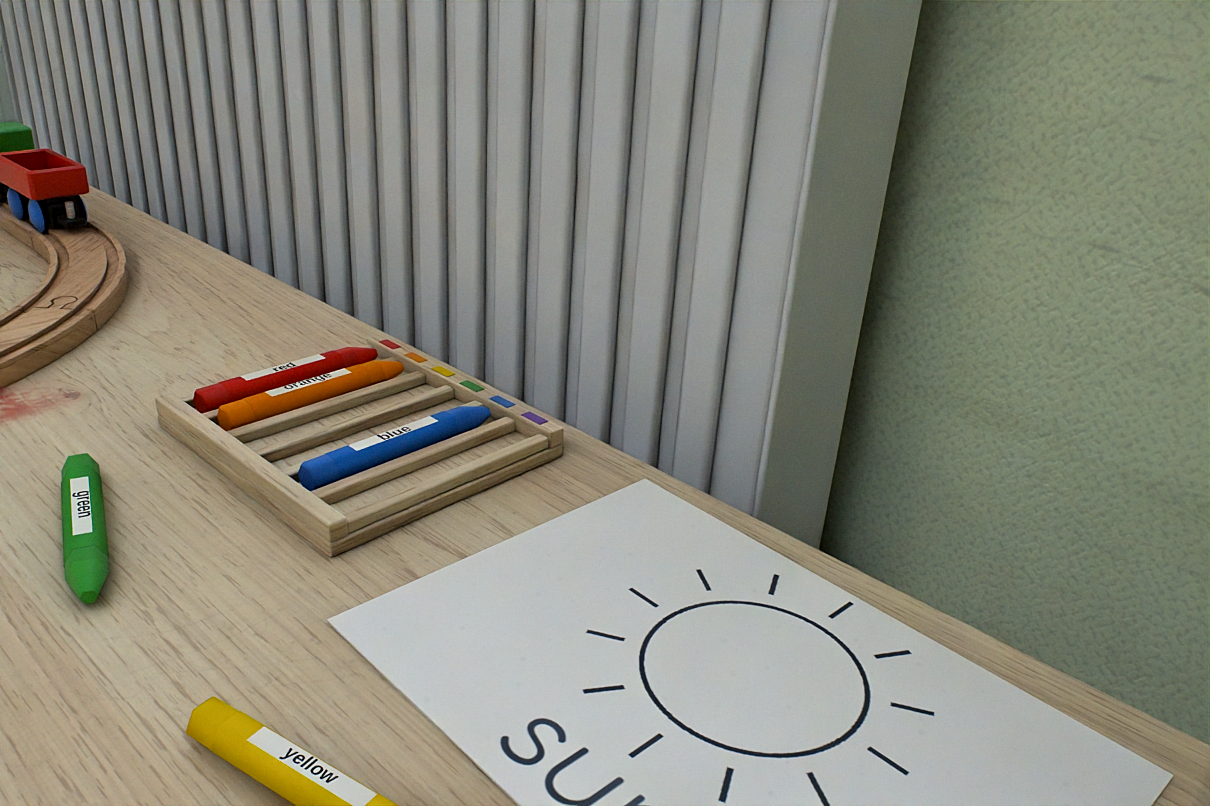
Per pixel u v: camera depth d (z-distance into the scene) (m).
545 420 0.428
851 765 0.278
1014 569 0.489
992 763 0.282
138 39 0.755
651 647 0.318
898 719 0.295
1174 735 0.298
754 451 0.454
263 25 0.625
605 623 0.328
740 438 0.458
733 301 0.438
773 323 0.426
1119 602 0.457
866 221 0.437
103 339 0.512
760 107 0.401
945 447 0.496
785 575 0.358
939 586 0.521
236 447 0.392
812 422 0.466
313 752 0.272
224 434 0.400
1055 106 0.415
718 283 0.433
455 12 0.500
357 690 0.294
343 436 0.420
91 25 0.800
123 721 0.278
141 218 0.705
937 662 0.320
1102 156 0.408
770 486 0.457
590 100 0.462
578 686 0.300
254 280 0.604
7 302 0.549
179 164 0.775
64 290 0.538
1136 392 0.426
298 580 0.340
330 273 0.654
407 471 0.396
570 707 0.292
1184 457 0.420
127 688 0.290
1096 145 0.409
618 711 0.291
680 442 0.477
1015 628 0.497
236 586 0.335
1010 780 0.276
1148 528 0.438
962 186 0.452
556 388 0.529
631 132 0.451
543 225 0.500
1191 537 0.427
